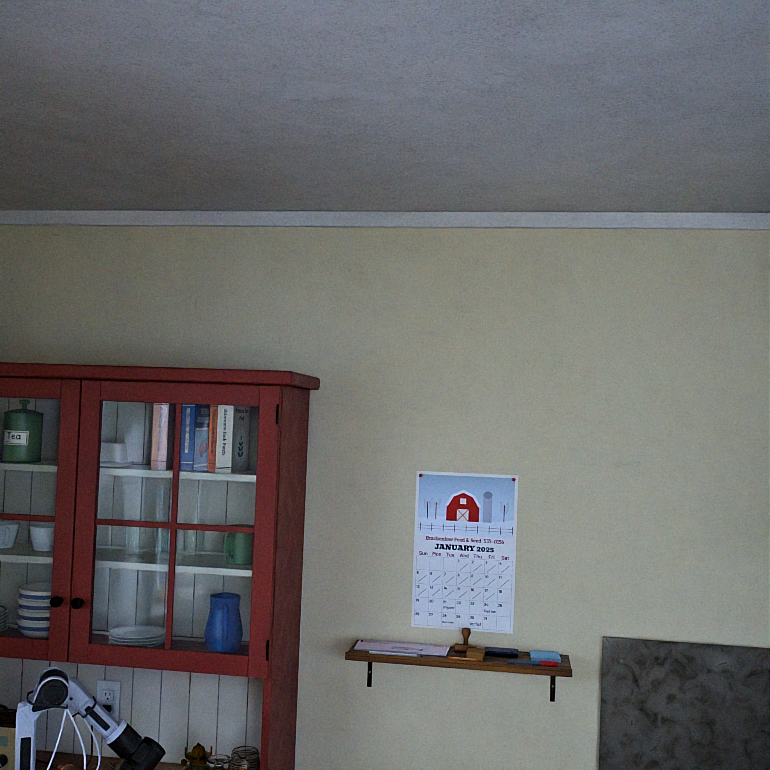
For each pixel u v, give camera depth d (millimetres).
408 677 2584
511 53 1490
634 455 2517
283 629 2430
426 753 2568
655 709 2453
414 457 2605
